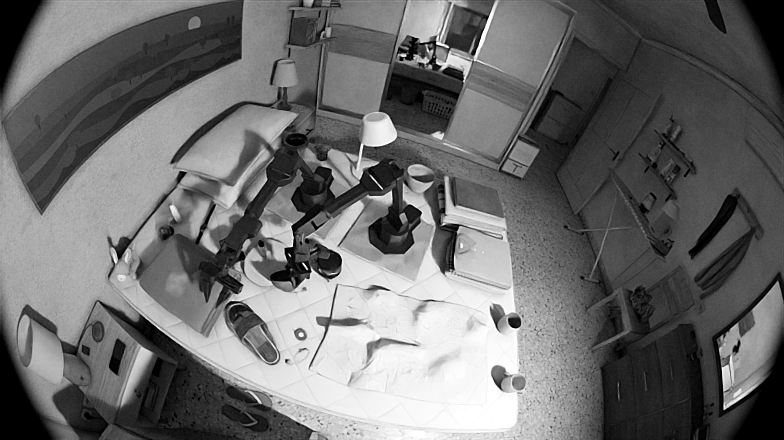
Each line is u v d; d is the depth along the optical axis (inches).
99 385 10.94
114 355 16.05
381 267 40.08
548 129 179.79
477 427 25.12
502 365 32.30
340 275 37.67
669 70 48.63
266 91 65.91
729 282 20.04
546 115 172.44
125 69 17.69
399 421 24.73
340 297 35.01
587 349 58.81
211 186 37.95
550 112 169.23
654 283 54.50
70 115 10.16
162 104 30.01
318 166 49.87
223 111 49.96
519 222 94.05
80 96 10.92
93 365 12.25
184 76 31.89
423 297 38.35
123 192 26.08
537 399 46.66
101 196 20.80
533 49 75.54
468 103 99.09
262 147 42.29
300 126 68.04
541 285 74.15
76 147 13.04
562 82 157.51
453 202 48.91
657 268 54.97
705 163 36.07
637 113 70.82
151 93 25.60
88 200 17.86
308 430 34.98
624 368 43.61
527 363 54.12
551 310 67.74
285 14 55.15
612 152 87.85
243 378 23.59
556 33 67.61
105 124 17.85
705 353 20.55
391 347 29.96
